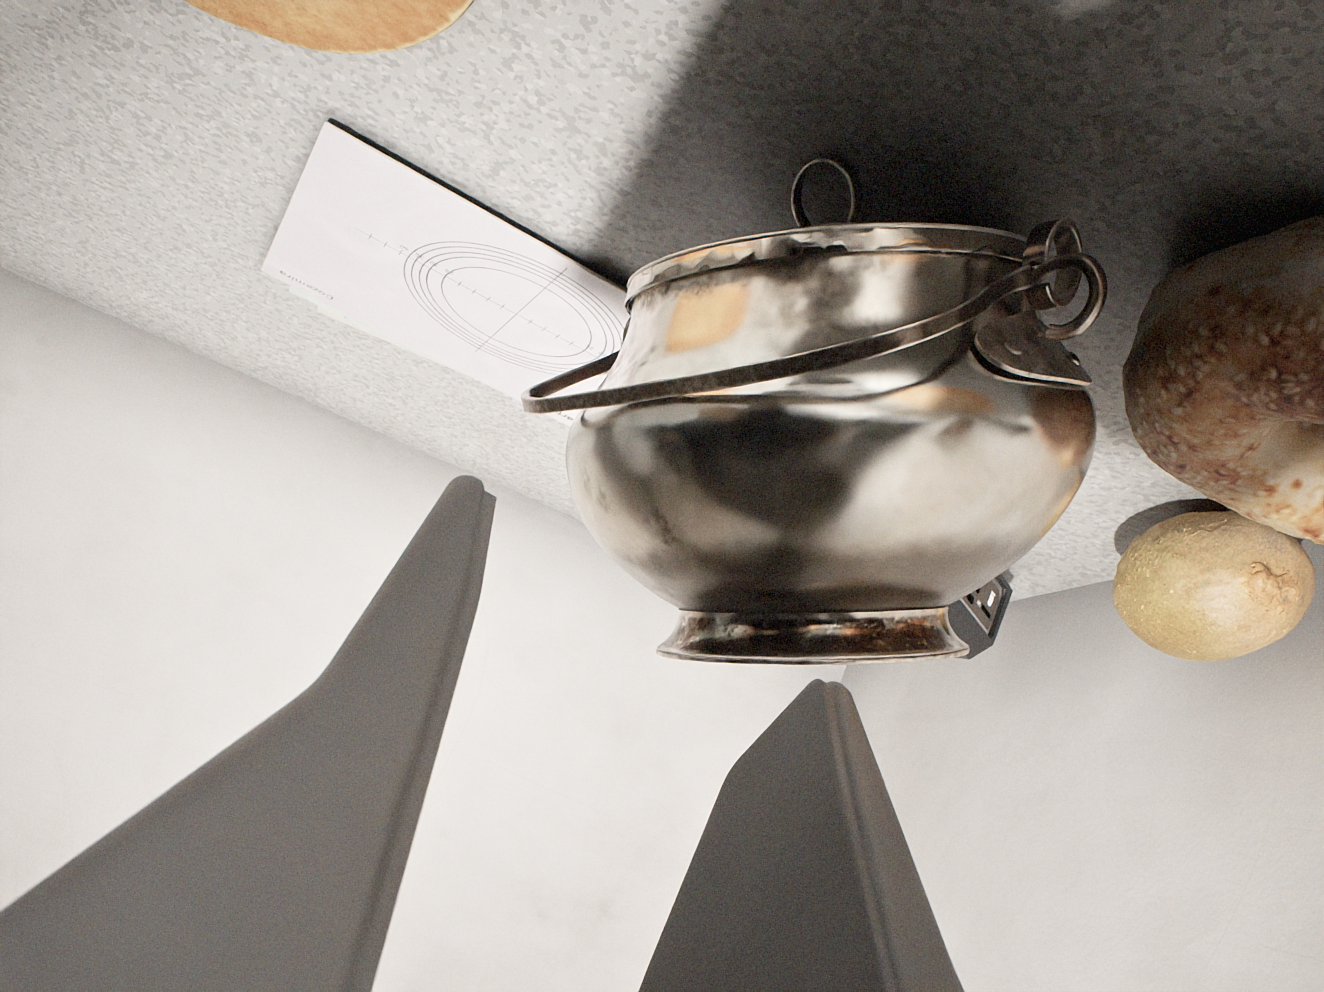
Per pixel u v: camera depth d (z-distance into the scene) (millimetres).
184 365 552
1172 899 387
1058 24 218
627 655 615
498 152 314
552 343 402
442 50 282
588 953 628
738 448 244
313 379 524
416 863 602
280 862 53
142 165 386
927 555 256
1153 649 431
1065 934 427
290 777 57
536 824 614
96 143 382
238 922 50
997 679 513
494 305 389
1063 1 213
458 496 80
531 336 402
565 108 287
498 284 375
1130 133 237
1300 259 234
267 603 572
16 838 558
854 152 268
